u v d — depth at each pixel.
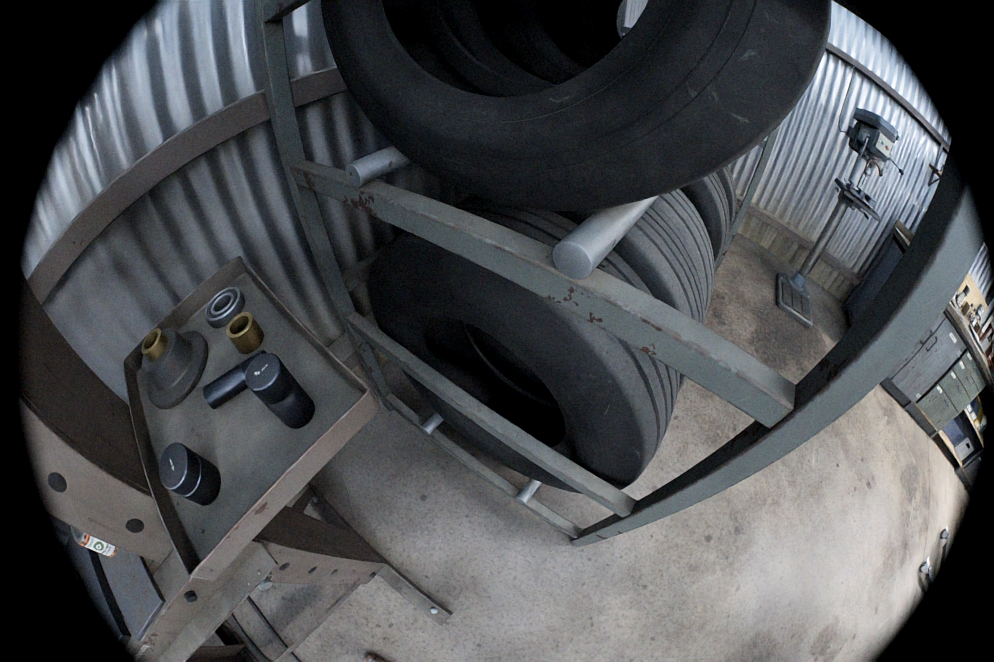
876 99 0.719
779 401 0.224
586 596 0.854
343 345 1.051
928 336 0.877
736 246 2.152
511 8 0.381
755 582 0.804
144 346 0.233
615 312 0.288
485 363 1.051
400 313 0.718
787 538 0.892
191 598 0.200
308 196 0.560
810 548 0.836
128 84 0.160
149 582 0.141
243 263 0.372
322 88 0.491
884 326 0.122
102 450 0.123
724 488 0.334
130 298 0.398
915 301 0.094
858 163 1.002
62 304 0.217
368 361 0.995
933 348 0.857
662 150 0.211
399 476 1.096
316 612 0.744
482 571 0.909
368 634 0.728
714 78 0.143
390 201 0.382
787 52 0.096
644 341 0.288
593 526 0.802
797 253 2.017
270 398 0.220
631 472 0.582
